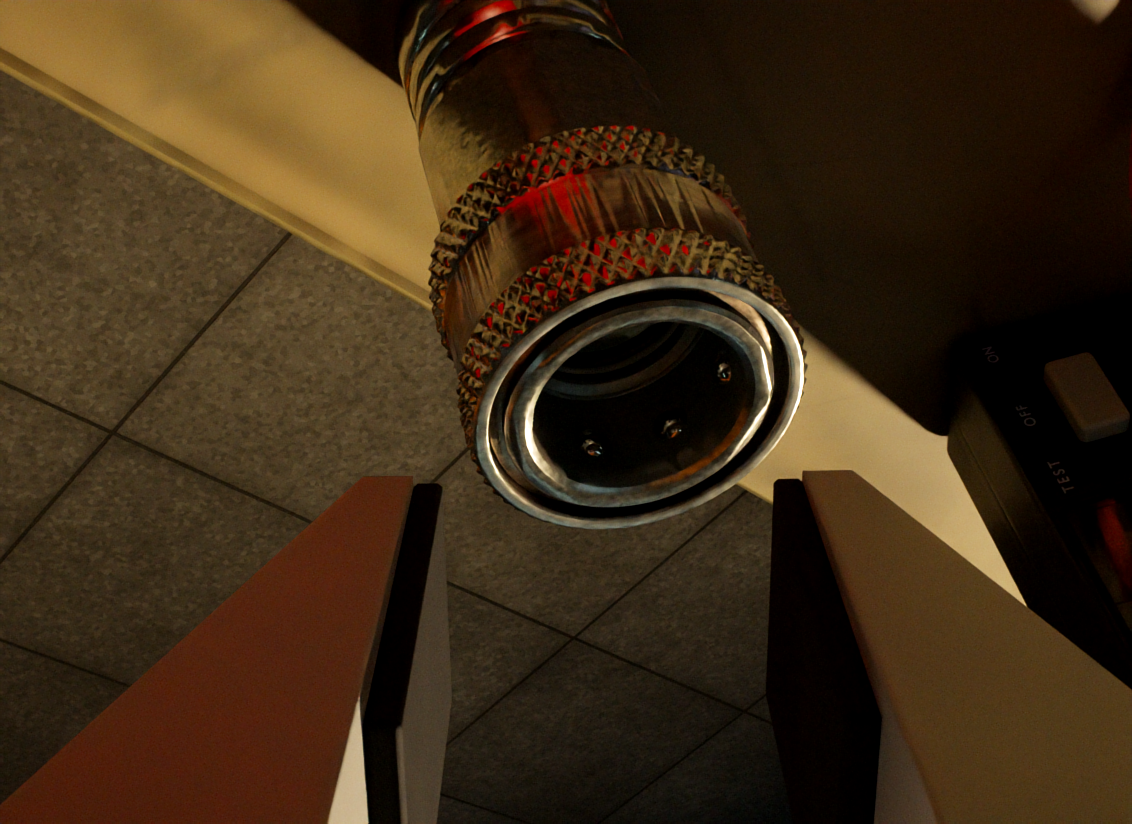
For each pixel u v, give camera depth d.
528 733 1.970
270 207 0.246
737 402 0.186
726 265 0.172
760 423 0.186
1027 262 0.289
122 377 1.464
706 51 0.244
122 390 1.474
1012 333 0.296
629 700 1.969
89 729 0.081
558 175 0.180
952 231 0.280
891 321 0.291
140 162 1.317
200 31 0.223
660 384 0.198
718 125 0.254
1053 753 0.077
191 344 1.456
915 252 0.281
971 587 0.095
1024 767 0.075
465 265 0.184
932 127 0.263
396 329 1.497
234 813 0.073
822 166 0.264
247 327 1.457
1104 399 0.279
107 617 1.673
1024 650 0.087
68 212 1.333
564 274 0.170
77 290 1.388
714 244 0.175
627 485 0.189
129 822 0.072
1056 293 0.296
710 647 1.932
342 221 0.250
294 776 0.076
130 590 1.653
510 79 0.198
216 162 0.238
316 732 0.080
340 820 0.076
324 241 0.252
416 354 1.523
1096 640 0.257
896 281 0.285
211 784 0.076
